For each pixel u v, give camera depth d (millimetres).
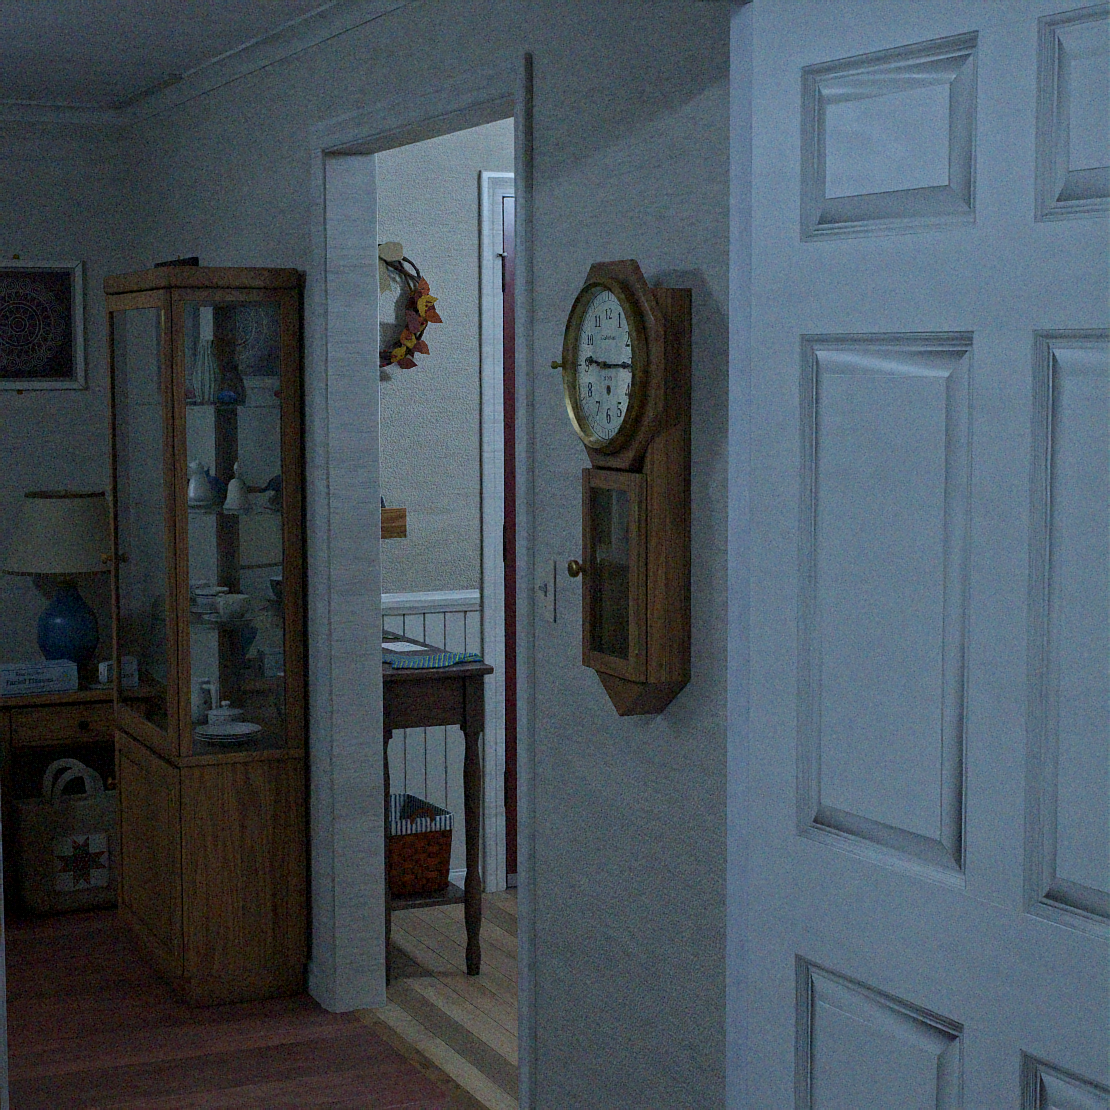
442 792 6328
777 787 2832
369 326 5116
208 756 5219
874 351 2620
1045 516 2360
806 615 2769
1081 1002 2328
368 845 5221
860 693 2663
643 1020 3656
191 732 5205
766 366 2810
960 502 2485
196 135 6093
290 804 5321
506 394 6307
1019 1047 2422
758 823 2876
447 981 5484
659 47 3461
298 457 5257
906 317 2545
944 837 2534
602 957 3798
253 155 5582
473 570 6310
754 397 2839
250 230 5635
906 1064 2613
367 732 5196
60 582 6593
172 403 5123
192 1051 4935
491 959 5684
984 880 2464
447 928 5995
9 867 6300
